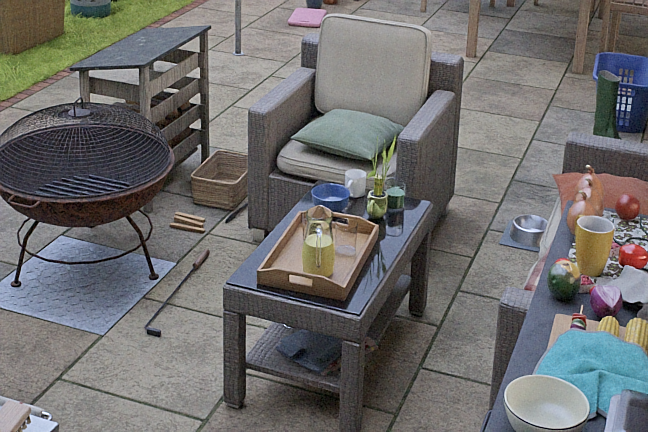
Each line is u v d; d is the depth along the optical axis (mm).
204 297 4248
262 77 6713
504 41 7644
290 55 7147
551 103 6492
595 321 2259
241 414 3568
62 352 3858
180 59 5272
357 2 8462
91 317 4079
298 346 3599
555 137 5978
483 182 5376
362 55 4744
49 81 6487
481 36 7737
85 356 3841
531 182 5401
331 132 4438
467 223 4946
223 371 3553
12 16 6801
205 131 5358
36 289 4251
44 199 3967
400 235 3787
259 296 3398
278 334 3726
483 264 4590
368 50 4730
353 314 3301
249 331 4033
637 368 2045
